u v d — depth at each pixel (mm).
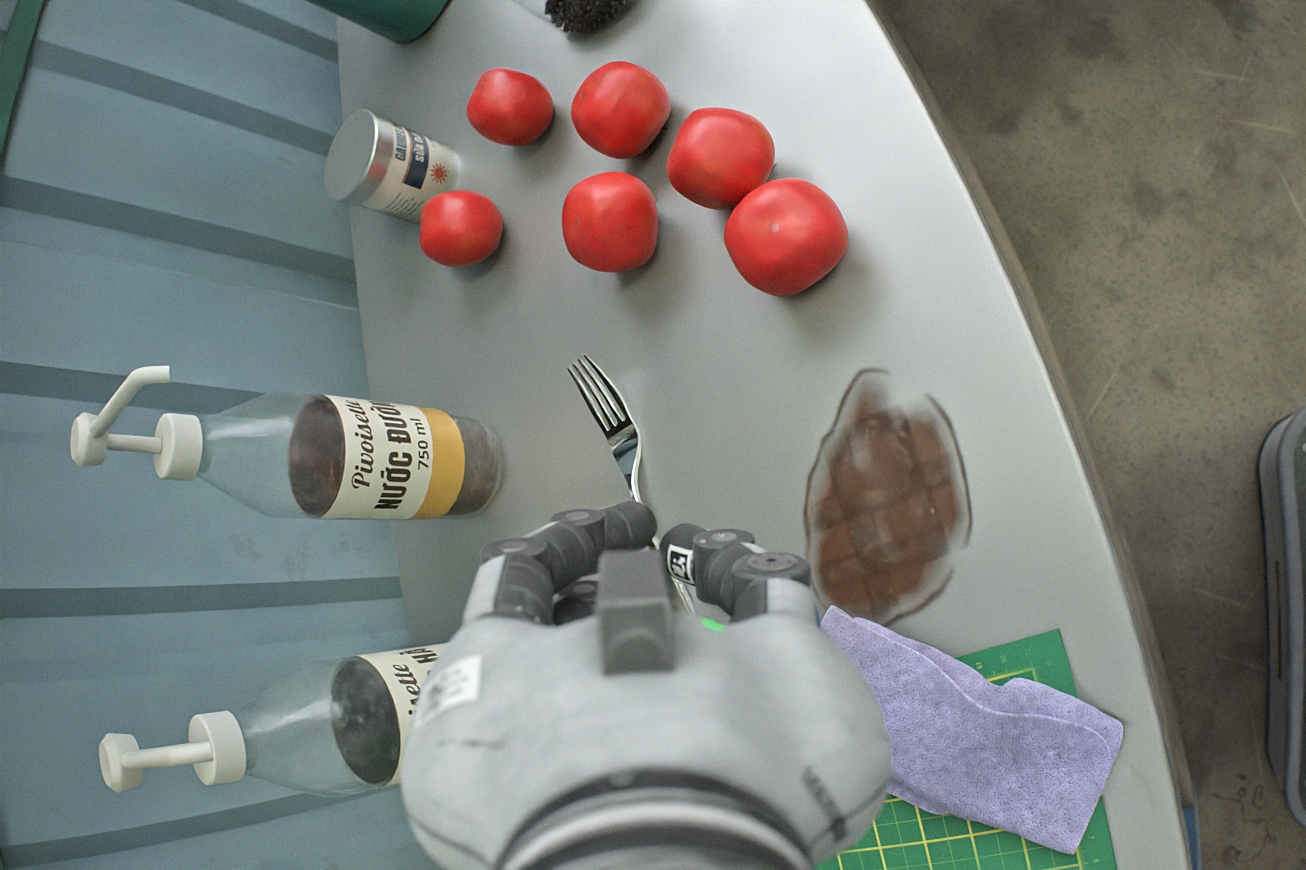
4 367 498
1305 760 584
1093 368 994
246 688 577
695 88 471
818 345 409
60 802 421
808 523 405
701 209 462
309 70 888
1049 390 333
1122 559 837
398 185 579
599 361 503
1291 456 633
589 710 141
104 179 615
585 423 506
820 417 405
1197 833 671
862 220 397
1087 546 316
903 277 381
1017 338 343
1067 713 302
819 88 416
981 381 353
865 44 399
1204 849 818
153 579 547
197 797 506
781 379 421
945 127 1012
